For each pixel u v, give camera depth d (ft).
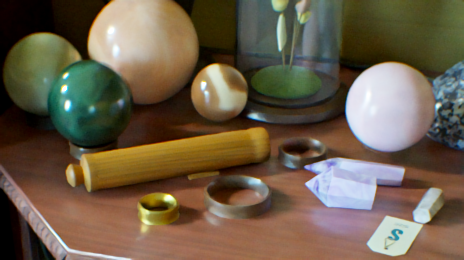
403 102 2.611
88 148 2.767
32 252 3.037
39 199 2.574
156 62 2.858
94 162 2.553
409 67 2.679
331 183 2.507
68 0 3.744
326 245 2.380
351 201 2.520
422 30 3.426
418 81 2.641
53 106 2.675
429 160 2.809
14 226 3.095
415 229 2.449
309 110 3.008
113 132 2.710
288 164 2.757
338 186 2.506
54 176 2.694
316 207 2.550
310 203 2.569
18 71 2.825
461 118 2.832
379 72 2.657
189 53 2.924
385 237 2.413
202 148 2.645
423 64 3.496
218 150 2.658
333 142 2.910
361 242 2.394
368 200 2.506
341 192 2.507
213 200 2.497
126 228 2.443
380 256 2.337
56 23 3.815
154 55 2.848
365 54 3.536
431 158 2.821
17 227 3.076
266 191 2.558
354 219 2.496
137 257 2.321
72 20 3.788
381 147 2.714
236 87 2.848
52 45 2.840
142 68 2.860
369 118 2.650
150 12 2.851
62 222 2.466
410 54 3.489
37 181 2.666
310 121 3.008
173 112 3.098
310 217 2.503
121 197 2.588
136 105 3.147
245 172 2.726
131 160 2.582
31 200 2.569
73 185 2.573
